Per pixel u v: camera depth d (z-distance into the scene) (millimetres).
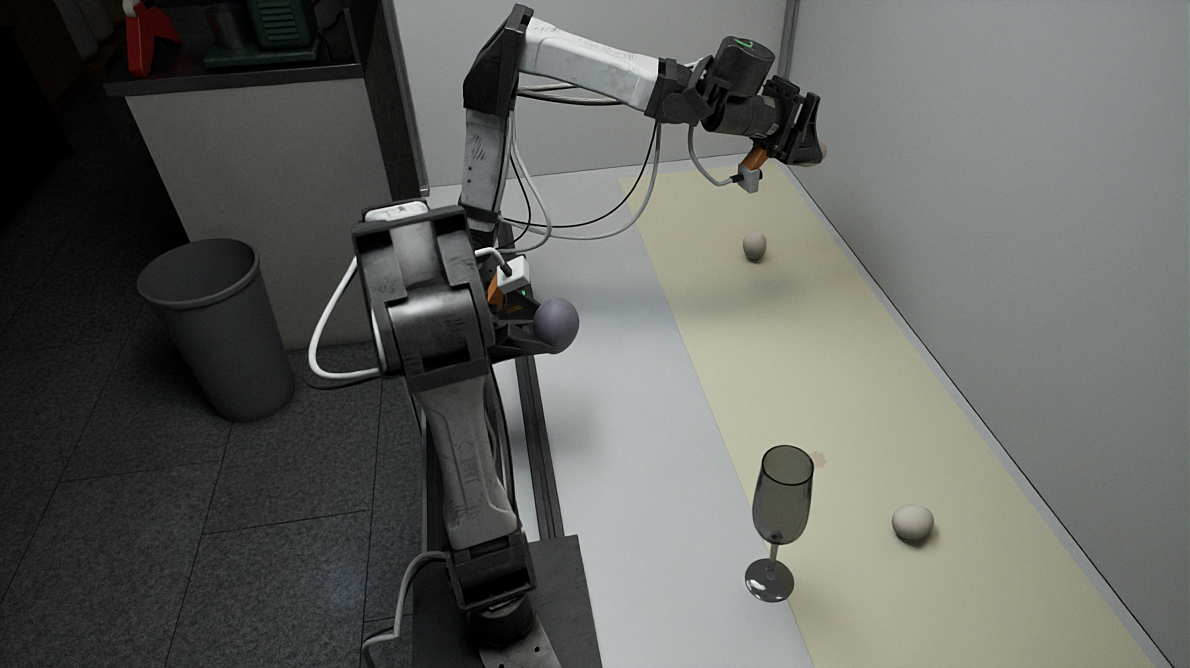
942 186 1119
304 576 1797
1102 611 874
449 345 629
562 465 1051
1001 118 974
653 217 1528
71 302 2620
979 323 1076
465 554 732
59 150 3418
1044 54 888
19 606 1757
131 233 2945
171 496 1984
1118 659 832
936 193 1136
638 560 936
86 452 2104
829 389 1151
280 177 2036
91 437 2146
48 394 2281
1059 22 859
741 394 1147
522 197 1599
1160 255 770
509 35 959
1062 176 885
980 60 999
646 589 906
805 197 1577
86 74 4078
